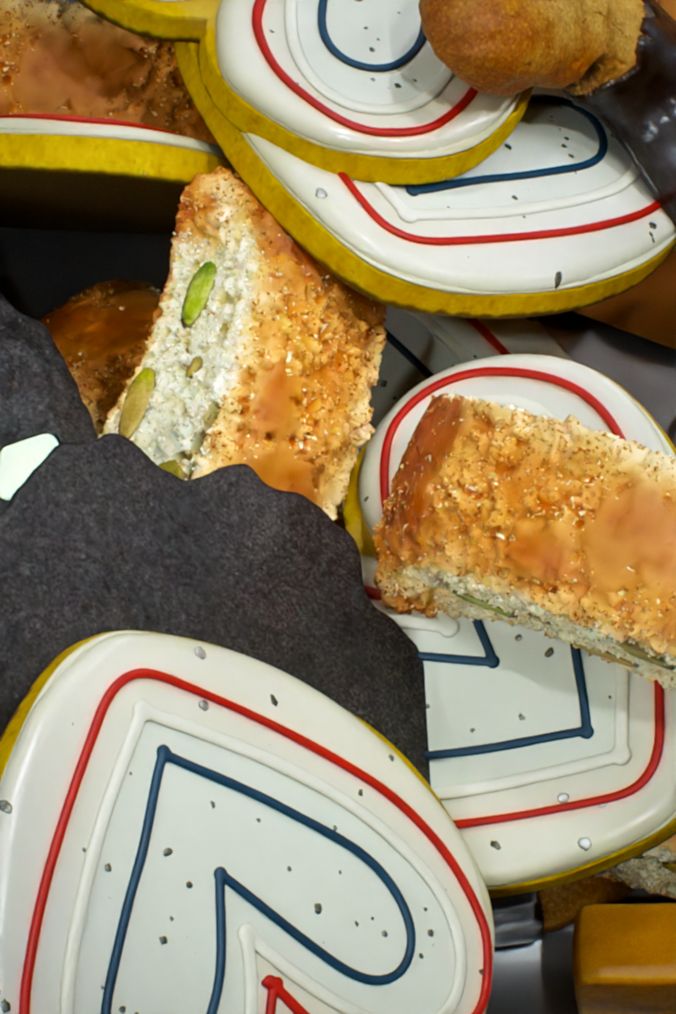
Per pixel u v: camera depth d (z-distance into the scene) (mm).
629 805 453
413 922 442
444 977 443
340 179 474
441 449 458
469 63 466
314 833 436
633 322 541
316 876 434
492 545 448
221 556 452
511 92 474
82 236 557
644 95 497
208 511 452
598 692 460
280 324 468
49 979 402
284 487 468
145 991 411
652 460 437
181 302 476
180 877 420
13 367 465
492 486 448
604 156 506
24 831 407
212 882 423
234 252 473
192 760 427
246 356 465
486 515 447
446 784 463
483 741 463
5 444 456
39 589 430
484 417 456
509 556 444
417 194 478
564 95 495
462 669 467
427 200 479
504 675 465
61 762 413
